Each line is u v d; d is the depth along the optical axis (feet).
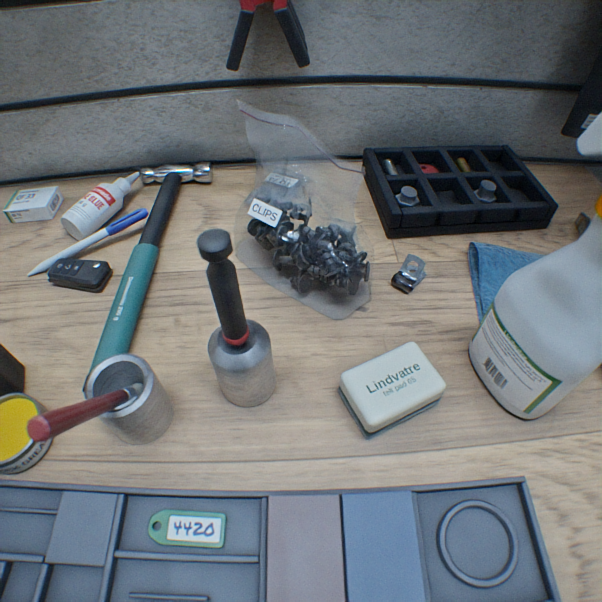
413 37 1.234
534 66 1.304
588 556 0.725
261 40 1.231
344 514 0.750
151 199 1.490
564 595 0.685
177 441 0.907
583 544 0.739
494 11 1.165
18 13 1.102
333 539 0.721
